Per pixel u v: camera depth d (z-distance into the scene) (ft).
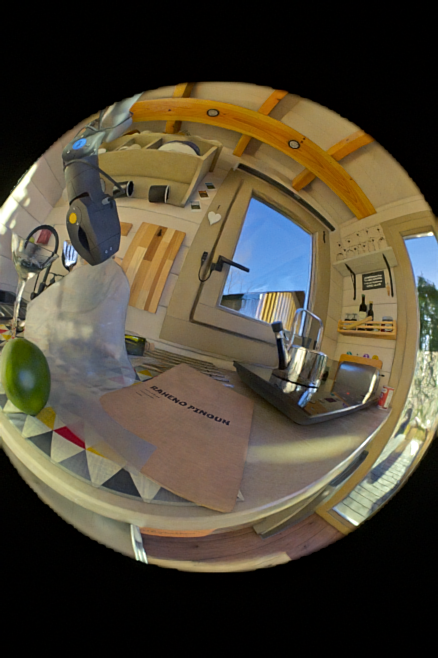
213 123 1.001
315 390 1.028
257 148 1.906
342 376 1.999
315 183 2.239
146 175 1.592
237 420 0.735
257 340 2.246
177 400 0.782
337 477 0.753
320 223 2.714
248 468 0.380
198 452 0.414
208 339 2.023
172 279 1.930
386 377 1.440
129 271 1.687
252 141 1.679
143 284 1.748
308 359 1.173
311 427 0.750
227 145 1.954
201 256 1.963
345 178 1.305
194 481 0.273
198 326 1.983
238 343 2.139
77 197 0.333
